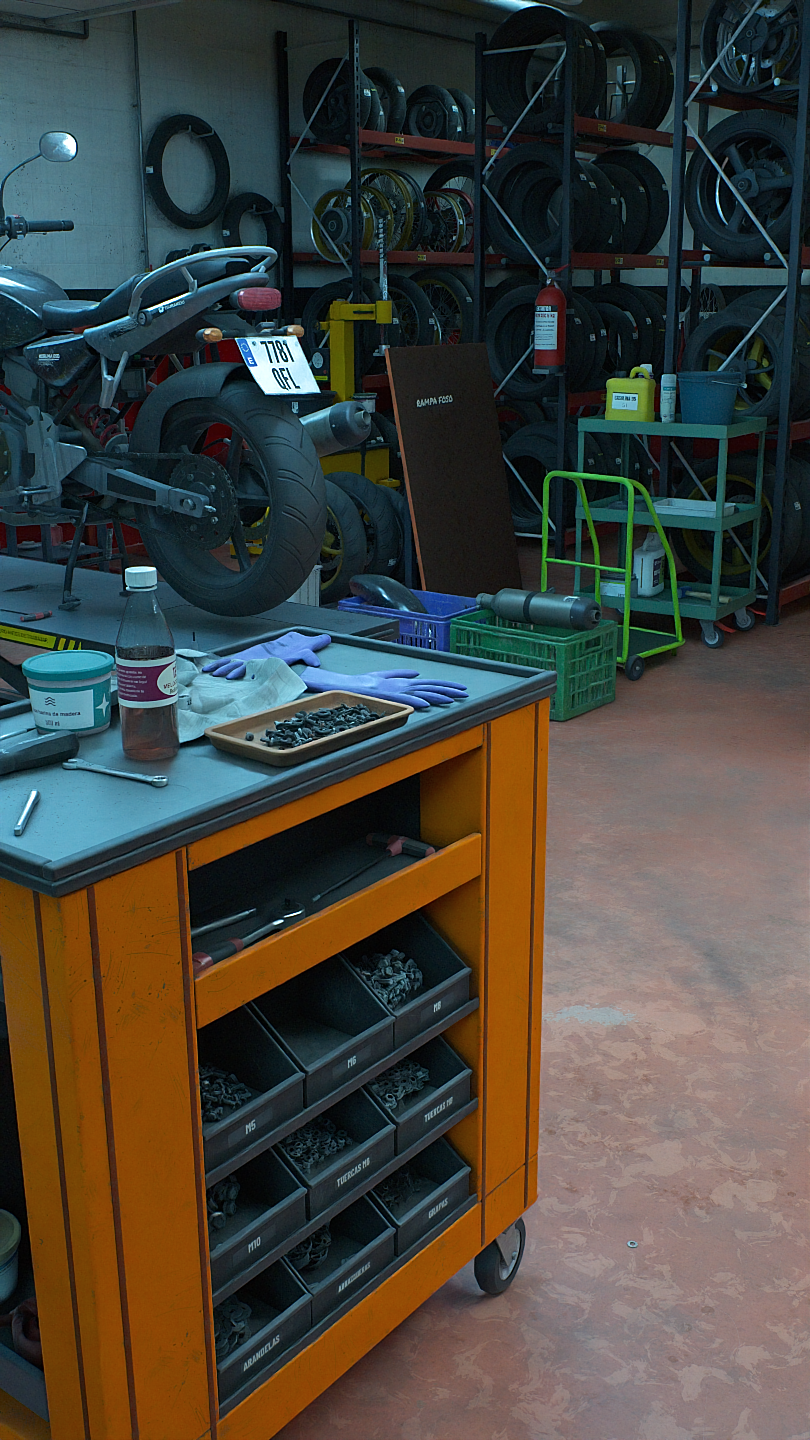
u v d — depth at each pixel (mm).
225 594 3694
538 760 1867
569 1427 1868
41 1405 1496
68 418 4050
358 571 6486
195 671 1805
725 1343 2016
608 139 7980
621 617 6510
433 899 1727
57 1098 1332
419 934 1880
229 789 1463
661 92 7871
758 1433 1853
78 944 1279
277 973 1513
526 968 1938
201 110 8120
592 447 8049
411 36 9438
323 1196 1673
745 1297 2109
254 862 1710
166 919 1364
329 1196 1682
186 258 3403
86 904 1279
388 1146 1764
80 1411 1448
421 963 1890
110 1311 1396
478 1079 1892
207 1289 1510
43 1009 1311
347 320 8002
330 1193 1683
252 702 1738
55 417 3872
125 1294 1408
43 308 3855
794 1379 1946
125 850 1299
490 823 1800
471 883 1819
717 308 10509
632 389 5916
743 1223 2278
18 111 7168
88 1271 1373
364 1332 1773
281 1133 1570
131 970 1338
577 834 3924
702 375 5758
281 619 3903
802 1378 1947
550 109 7344
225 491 3576
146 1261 1426
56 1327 1437
